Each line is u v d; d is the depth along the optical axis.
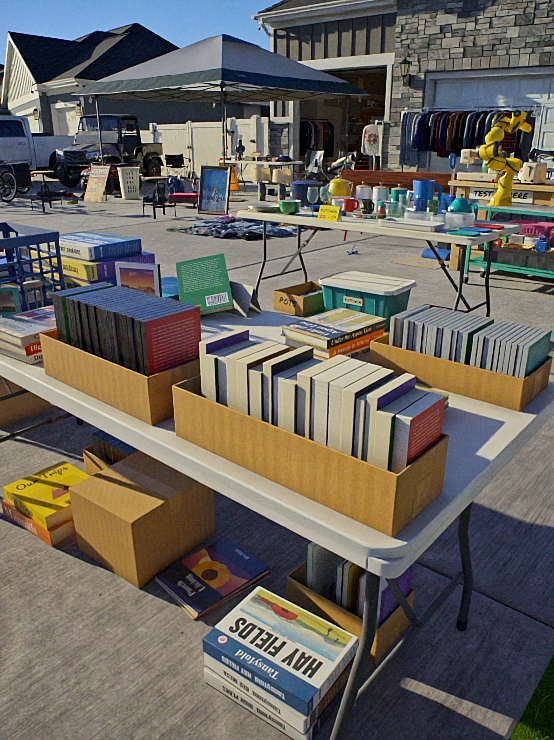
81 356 1.220
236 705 1.378
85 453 2.275
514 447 1.075
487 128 11.089
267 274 5.680
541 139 11.633
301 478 0.892
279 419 0.937
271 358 0.985
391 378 0.888
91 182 12.005
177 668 1.476
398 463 0.808
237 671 1.335
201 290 1.794
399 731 1.315
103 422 1.175
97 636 1.570
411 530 0.822
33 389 1.351
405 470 0.782
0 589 1.730
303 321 1.490
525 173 5.232
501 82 11.814
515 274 5.725
